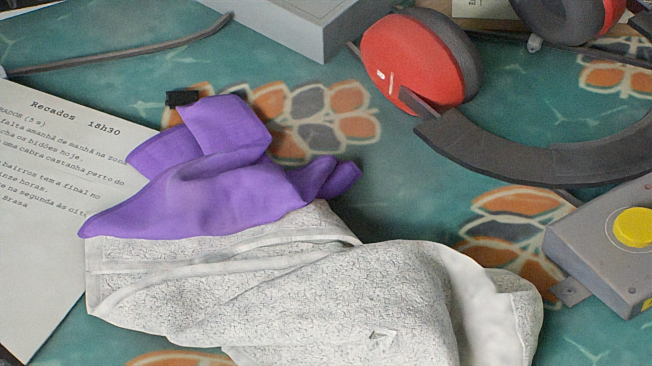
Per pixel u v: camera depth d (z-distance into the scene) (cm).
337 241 88.8
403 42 89.7
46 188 92.7
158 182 92.4
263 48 99.5
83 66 98.6
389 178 94.0
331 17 95.5
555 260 90.4
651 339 88.1
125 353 87.4
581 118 96.6
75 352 87.4
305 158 94.8
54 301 88.7
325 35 95.9
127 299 86.6
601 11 94.2
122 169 93.5
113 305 86.9
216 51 99.3
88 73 98.3
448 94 90.9
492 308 85.4
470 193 93.5
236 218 89.2
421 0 101.3
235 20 100.5
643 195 89.6
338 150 95.1
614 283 87.1
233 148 93.6
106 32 100.1
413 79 90.5
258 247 88.5
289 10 95.7
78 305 89.1
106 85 97.8
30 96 96.2
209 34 99.3
